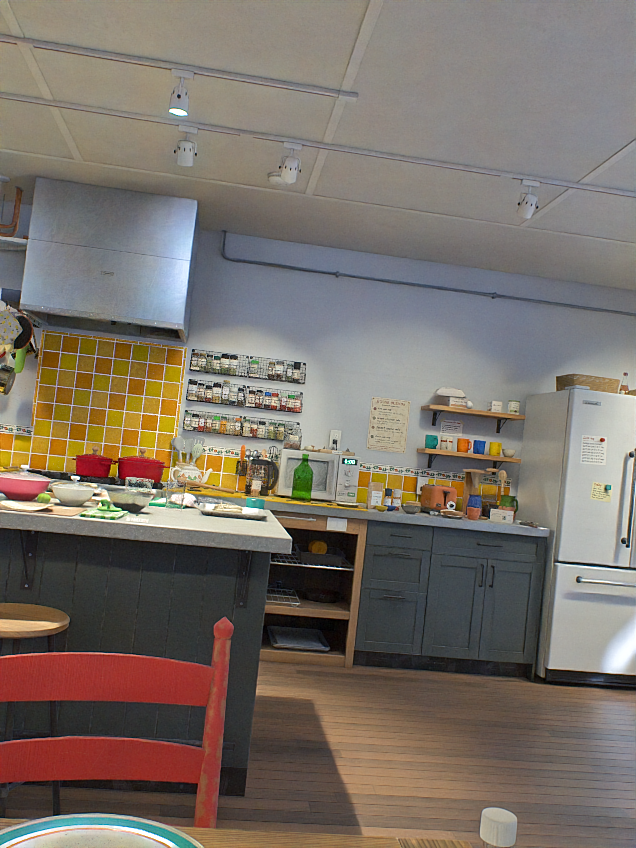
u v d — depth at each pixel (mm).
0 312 4402
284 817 2586
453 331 5367
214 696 1250
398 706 3916
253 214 4723
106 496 3030
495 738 3593
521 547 4697
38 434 4994
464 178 3784
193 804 2609
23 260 5018
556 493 4749
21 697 1190
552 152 3378
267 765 3001
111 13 2646
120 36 2792
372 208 4375
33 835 813
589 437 4665
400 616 4595
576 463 4652
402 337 5320
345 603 4830
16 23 2770
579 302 5487
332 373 5254
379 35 2604
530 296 5443
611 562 4665
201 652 2703
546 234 4503
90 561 2663
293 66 2873
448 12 2431
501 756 3369
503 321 5414
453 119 3164
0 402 4979
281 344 5215
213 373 5148
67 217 4456
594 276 5288
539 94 2885
